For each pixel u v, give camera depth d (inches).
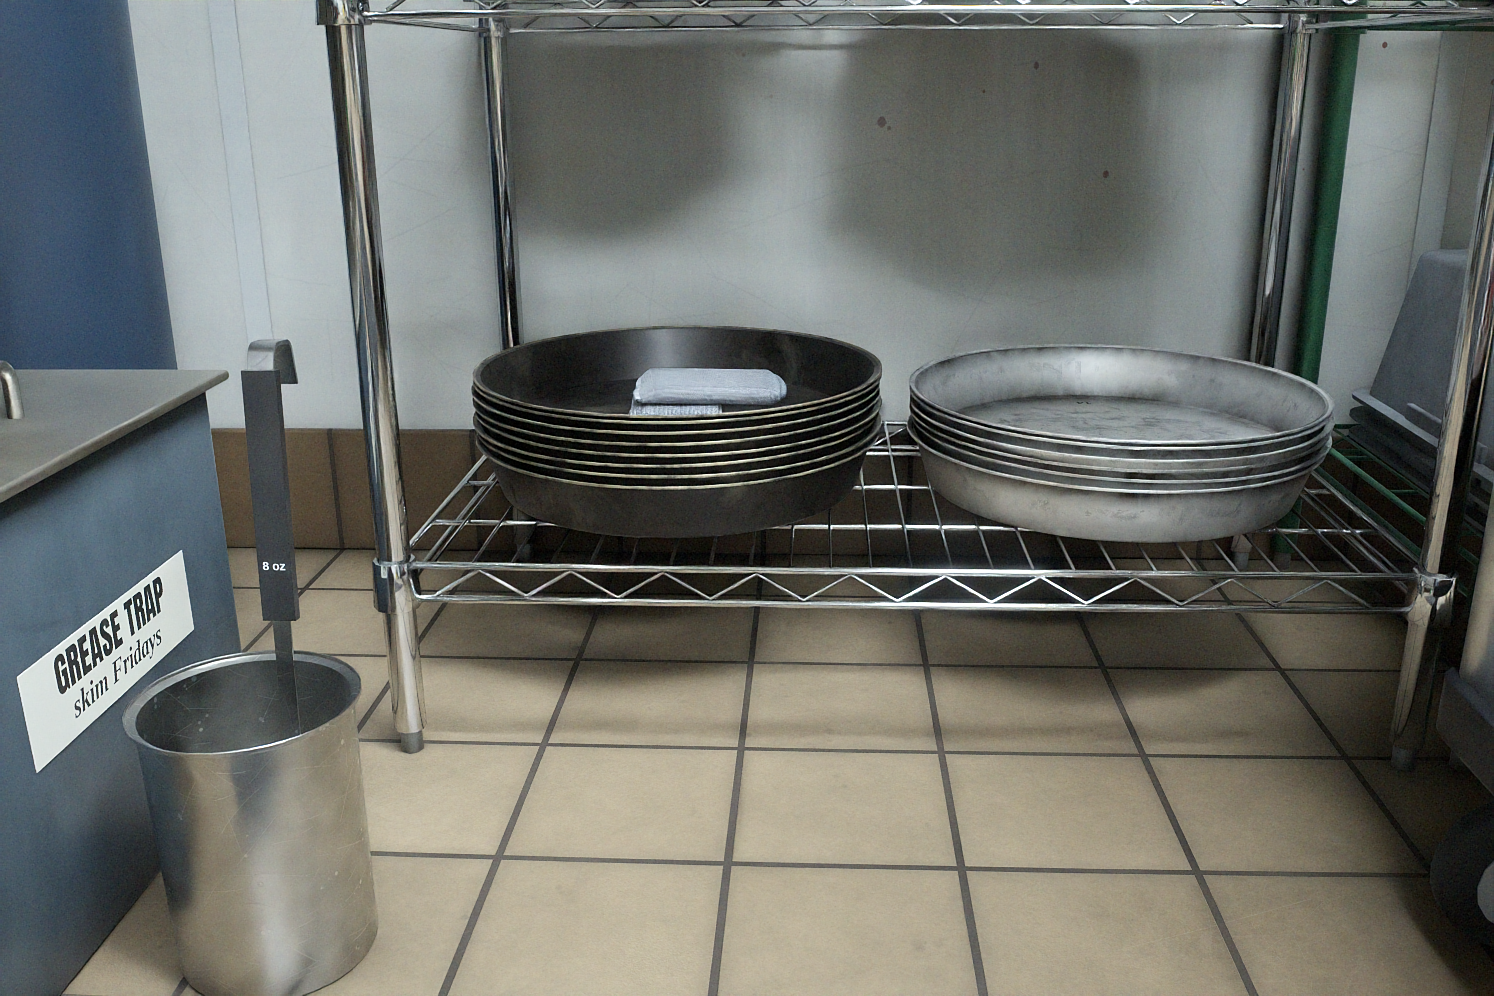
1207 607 38.07
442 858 35.28
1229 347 53.52
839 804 37.77
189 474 36.00
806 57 50.83
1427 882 33.77
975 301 53.48
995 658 46.96
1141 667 46.14
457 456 56.24
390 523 38.17
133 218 45.37
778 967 30.92
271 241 54.19
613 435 39.22
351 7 33.60
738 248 53.30
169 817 28.33
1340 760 39.81
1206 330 53.35
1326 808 37.25
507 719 42.82
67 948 30.04
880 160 51.92
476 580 54.42
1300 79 48.62
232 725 32.13
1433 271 47.12
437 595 39.26
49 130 41.93
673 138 52.06
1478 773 28.91
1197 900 33.22
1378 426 49.26
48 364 43.56
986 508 41.90
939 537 56.27
